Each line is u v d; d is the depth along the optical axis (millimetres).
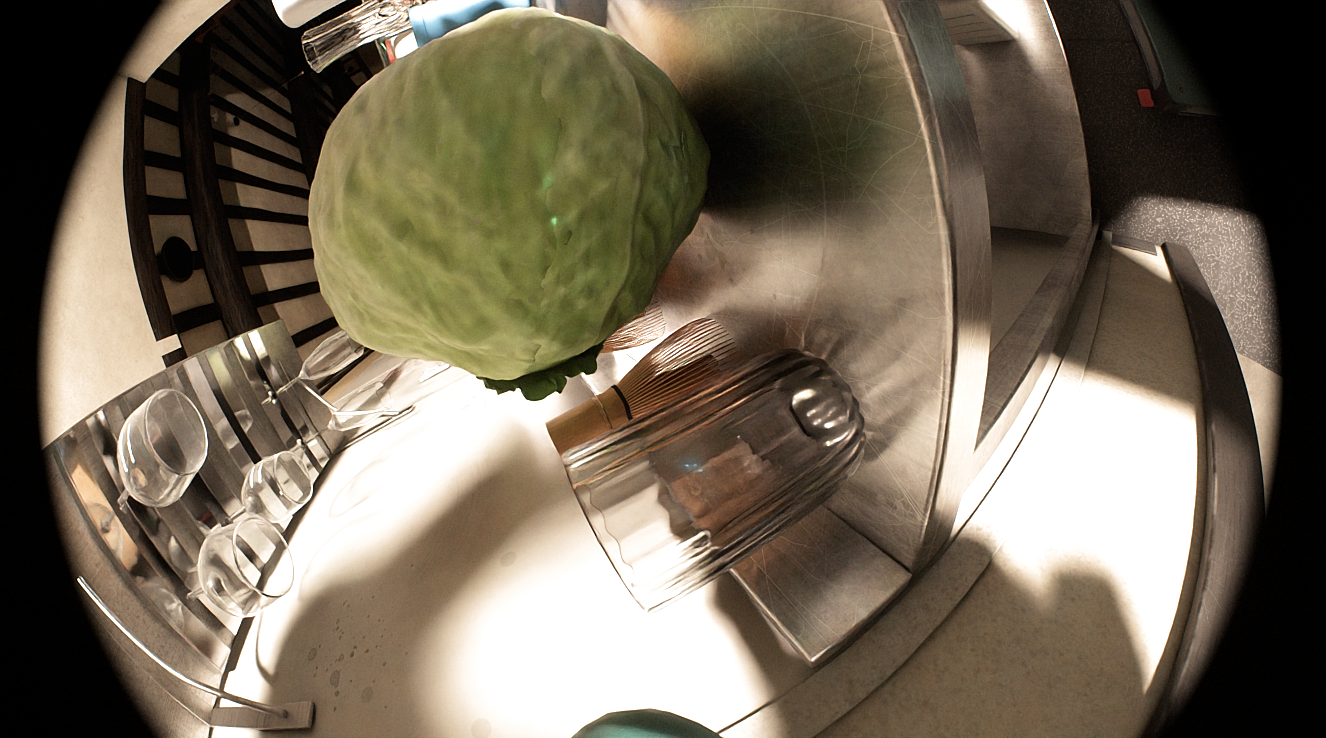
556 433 184
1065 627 71
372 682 144
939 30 51
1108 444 121
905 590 133
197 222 989
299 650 162
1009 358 166
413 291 83
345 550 284
